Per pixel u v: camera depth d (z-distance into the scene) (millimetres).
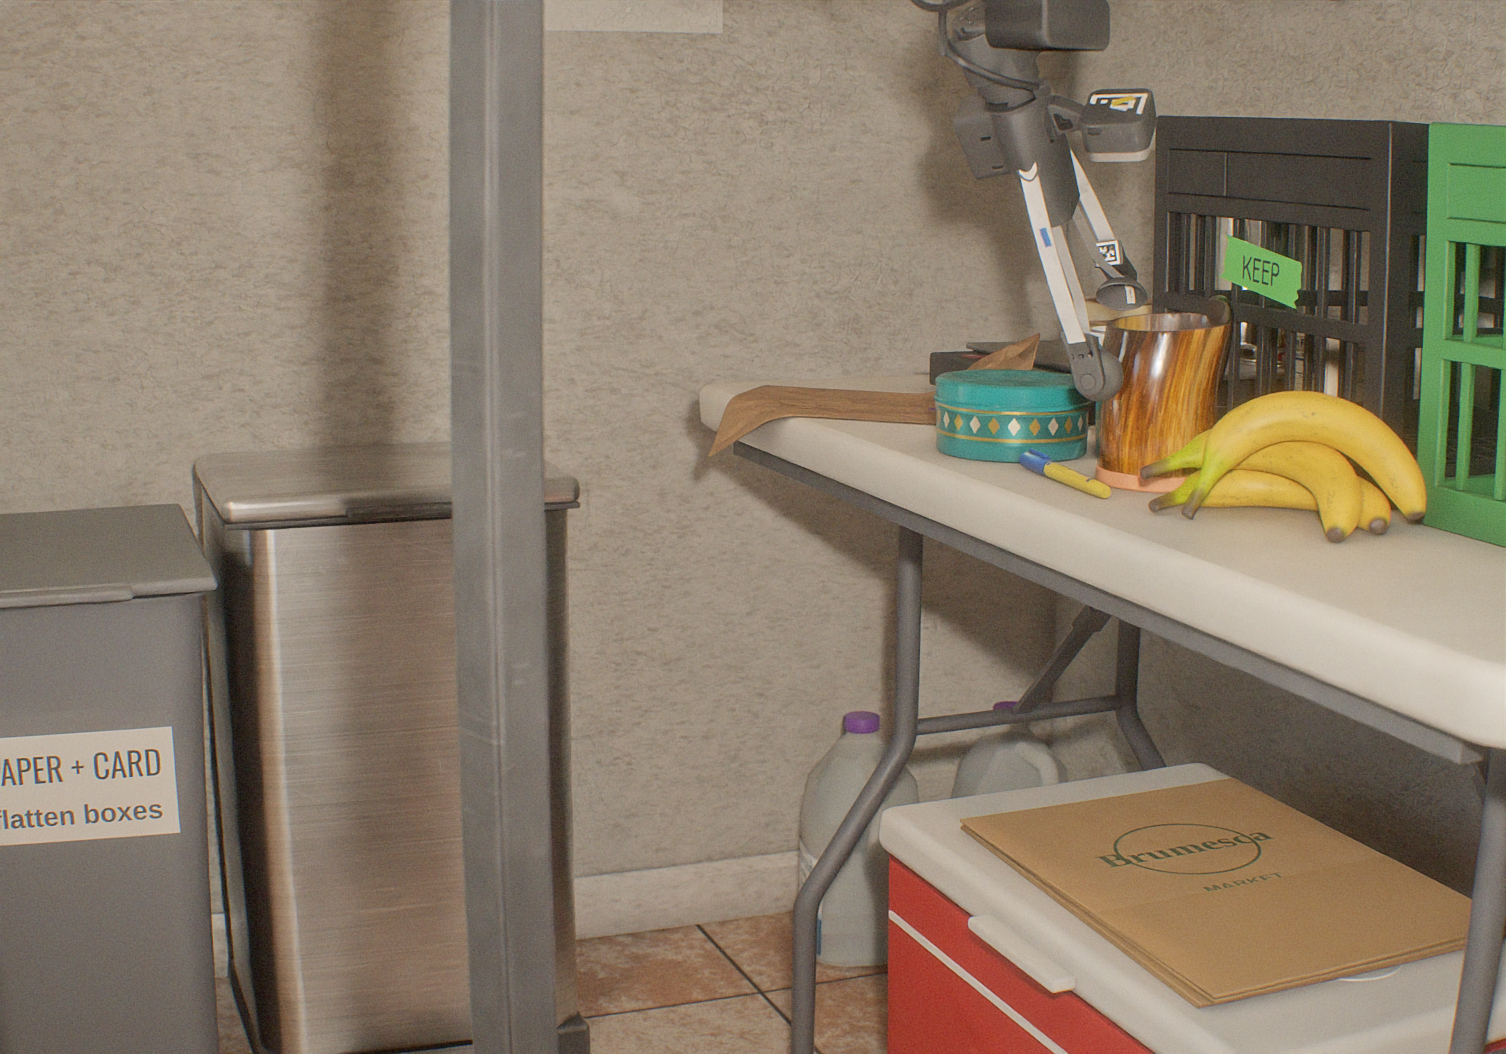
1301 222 1427
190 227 2132
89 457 2132
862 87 2398
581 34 2259
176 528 1994
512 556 1014
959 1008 1725
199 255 2141
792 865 2533
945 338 2497
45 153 2055
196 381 2164
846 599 2509
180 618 1784
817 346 2435
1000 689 2616
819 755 2533
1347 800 2039
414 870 1986
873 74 2401
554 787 2032
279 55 2134
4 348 2075
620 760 2433
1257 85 2116
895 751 1998
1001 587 2589
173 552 1877
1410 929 1491
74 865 1788
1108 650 2503
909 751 2001
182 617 1785
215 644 2039
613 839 2448
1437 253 1278
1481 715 950
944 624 2567
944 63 2433
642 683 2426
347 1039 1989
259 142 2144
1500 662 954
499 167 974
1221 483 1361
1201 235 1643
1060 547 1350
